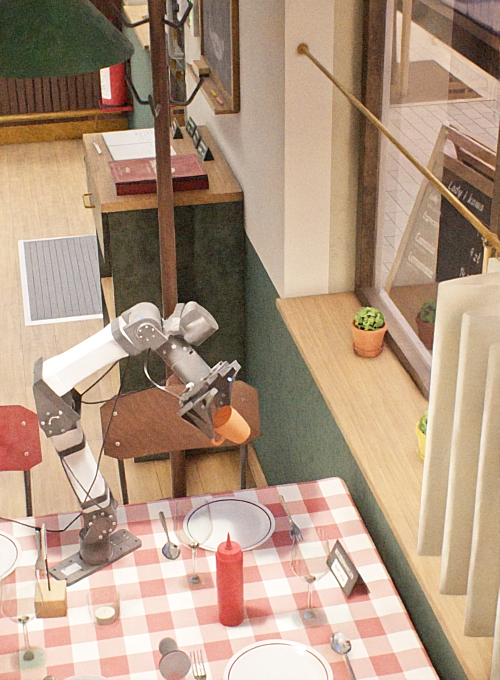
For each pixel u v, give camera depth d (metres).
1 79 7.025
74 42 1.688
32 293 5.347
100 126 7.286
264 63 3.222
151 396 2.970
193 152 4.051
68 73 1.670
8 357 4.828
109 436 2.965
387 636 2.254
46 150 7.110
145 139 4.148
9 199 6.401
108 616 2.287
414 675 2.160
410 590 2.385
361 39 2.992
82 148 7.132
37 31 1.677
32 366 4.758
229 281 3.851
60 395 2.249
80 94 7.159
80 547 2.445
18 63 1.665
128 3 6.581
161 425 2.999
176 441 3.021
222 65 3.796
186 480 4.036
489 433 1.706
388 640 2.245
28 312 5.177
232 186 3.756
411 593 2.380
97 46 1.707
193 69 4.059
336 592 2.370
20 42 1.673
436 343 1.870
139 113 6.588
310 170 3.129
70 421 2.262
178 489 3.669
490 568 1.819
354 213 3.212
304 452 3.243
